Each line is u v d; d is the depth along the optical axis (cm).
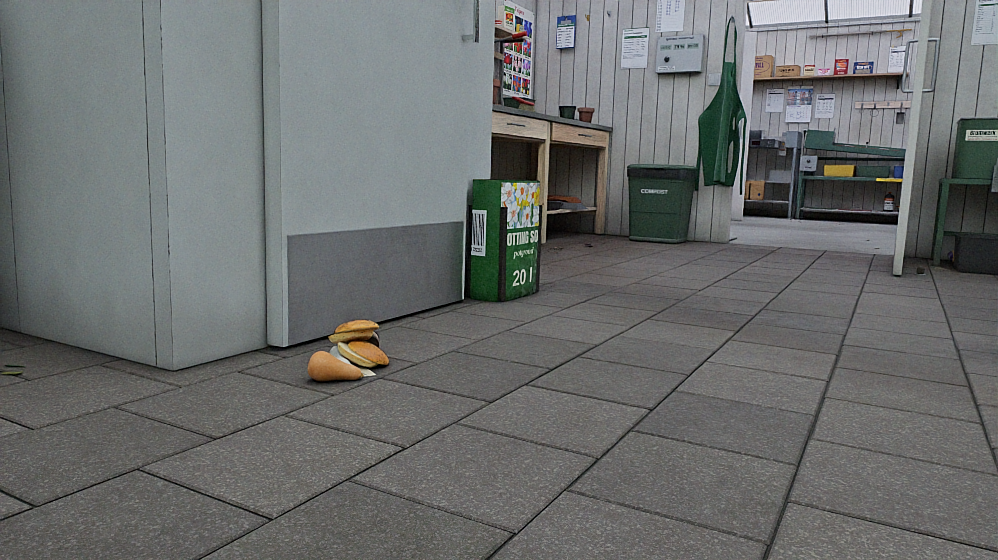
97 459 113.8
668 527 97.4
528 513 100.3
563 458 119.9
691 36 515.2
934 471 119.3
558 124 471.8
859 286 328.7
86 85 166.7
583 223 579.3
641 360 185.1
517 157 575.0
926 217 460.6
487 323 224.5
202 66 161.3
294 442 123.4
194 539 90.6
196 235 164.3
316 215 189.0
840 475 116.4
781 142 889.0
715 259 420.5
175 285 160.7
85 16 164.0
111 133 164.0
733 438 131.6
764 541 94.9
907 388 167.3
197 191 163.4
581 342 203.5
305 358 177.4
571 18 560.7
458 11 238.0
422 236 232.0
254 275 180.4
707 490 109.5
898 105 845.1
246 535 91.9
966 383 173.3
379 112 207.4
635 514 100.9
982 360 196.3
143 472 110.8
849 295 302.4
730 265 394.9
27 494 101.2
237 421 132.4
